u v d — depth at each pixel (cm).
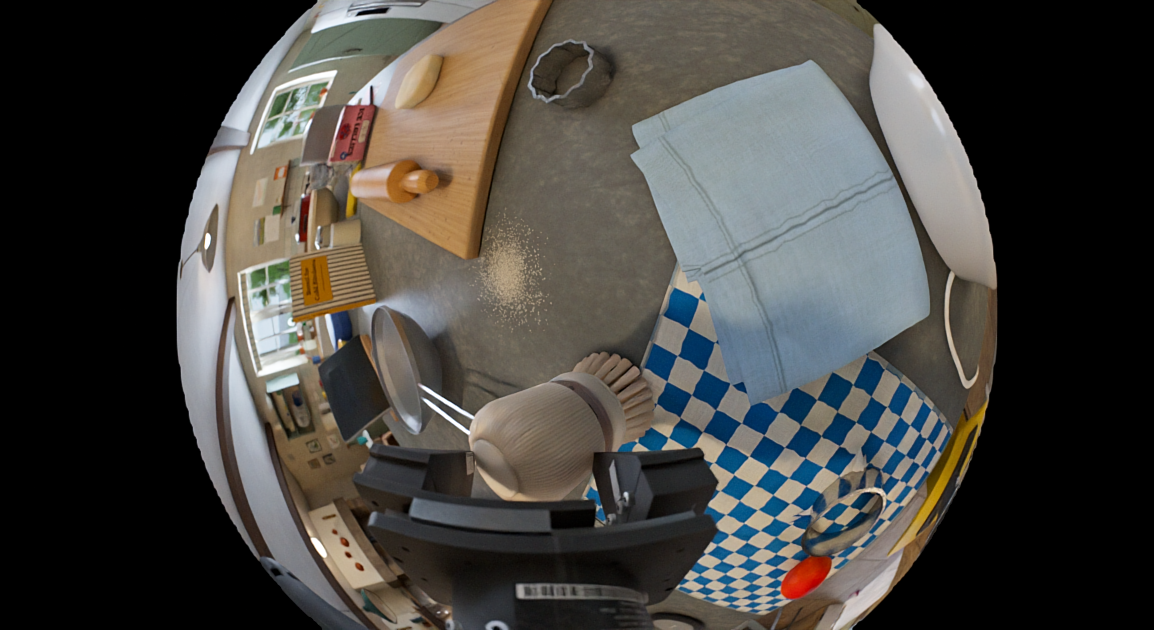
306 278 45.9
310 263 48.1
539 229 27.1
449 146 30.3
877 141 9.6
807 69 10.0
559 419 17.3
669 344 22.1
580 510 7.9
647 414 23.2
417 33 173.3
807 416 16.6
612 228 23.1
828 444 15.6
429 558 6.0
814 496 16.1
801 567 13.9
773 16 10.0
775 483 18.3
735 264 17.4
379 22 117.3
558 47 19.3
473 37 26.0
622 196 22.2
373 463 8.2
